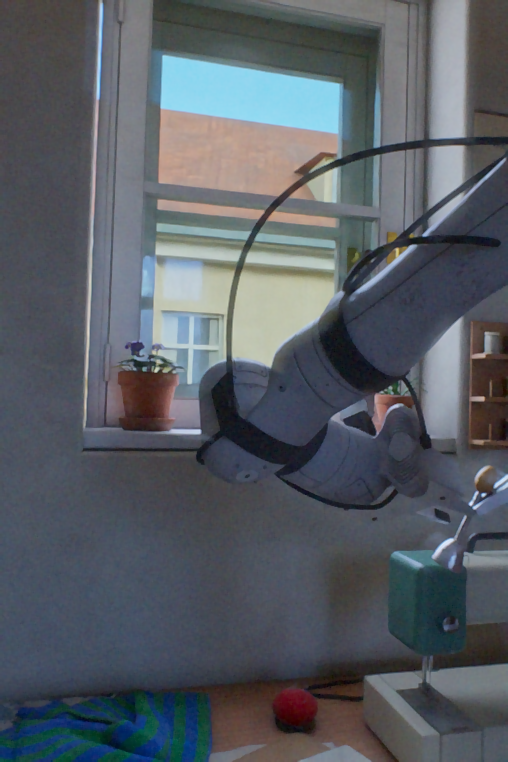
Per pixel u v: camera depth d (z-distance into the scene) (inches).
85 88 42.99
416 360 17.42
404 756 34.06
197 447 44.64
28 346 41.64
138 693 40.27
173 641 43.46
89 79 43.07
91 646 42.12
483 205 14.91
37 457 41.59
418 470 23.20
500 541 50.00
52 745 33.63
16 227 41.65
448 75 52.77
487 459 49.91
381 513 27.86
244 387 20.64
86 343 42.75
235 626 44.56
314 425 19.54
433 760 32.35
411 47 56.04
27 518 41.34
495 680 39.08
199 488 44.19
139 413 45.00
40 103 42.23
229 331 18.28
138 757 31.60
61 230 42.35
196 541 44.04
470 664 49.06
